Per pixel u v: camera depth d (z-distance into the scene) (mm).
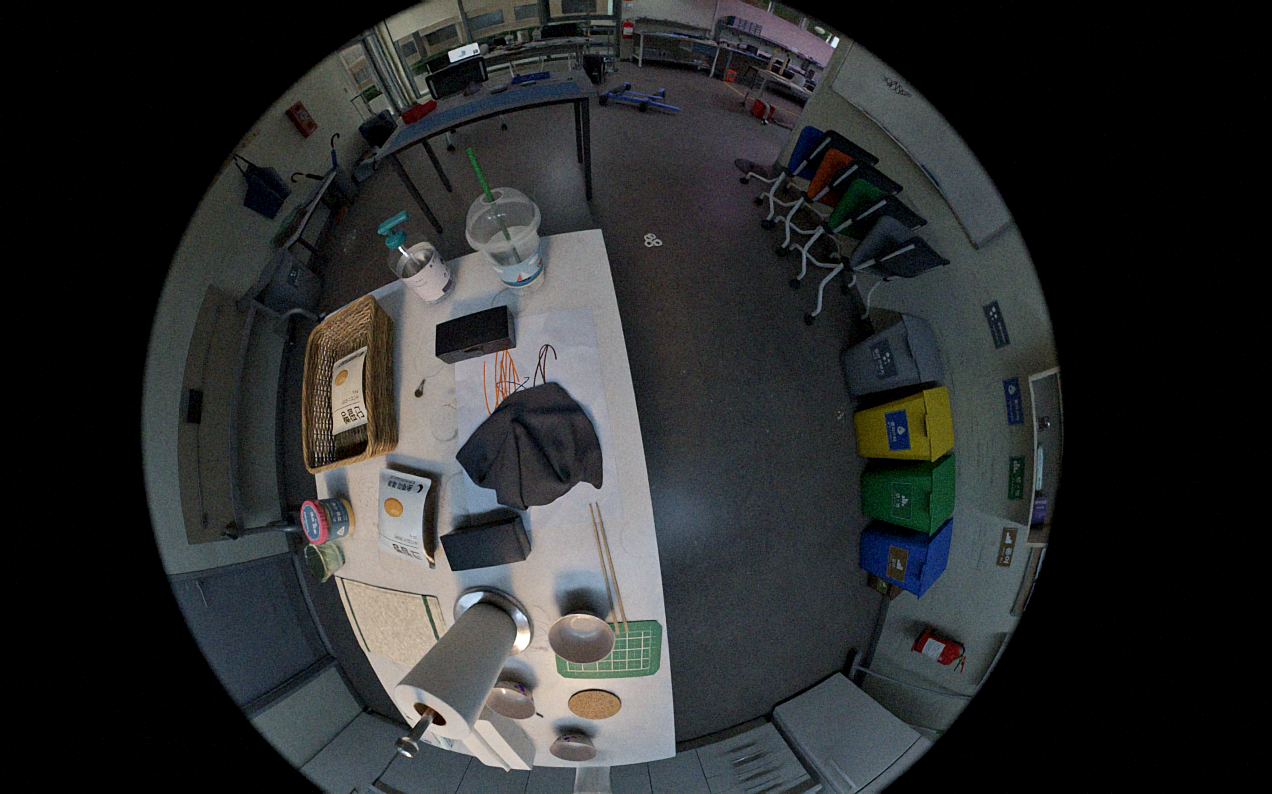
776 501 1139
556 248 462
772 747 640
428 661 211
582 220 1289
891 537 867
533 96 587
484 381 434
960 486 590
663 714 367
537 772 739
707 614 1082
